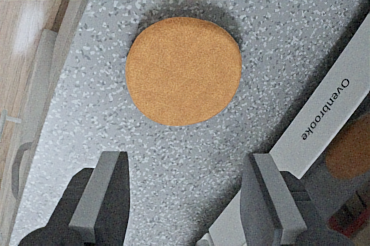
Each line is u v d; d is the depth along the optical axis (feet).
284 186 0.268
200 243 0.992
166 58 0.785
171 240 1.279
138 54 0.761
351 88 0.862
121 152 0.317
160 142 0.999
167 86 0.826
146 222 1.183
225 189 1.189
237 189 1.206
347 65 0.891
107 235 0.234
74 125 0.894
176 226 1.237
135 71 0.782
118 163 0.297
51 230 0.197
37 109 2.292
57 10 3.516
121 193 0.295
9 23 3.442
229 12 0.827
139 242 1.238
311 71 0.995
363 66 0.845
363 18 0.935
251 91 0.980
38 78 2.611
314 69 0.994
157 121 0.877
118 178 0.279
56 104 0.846
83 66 0.810
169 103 0.855
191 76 0.829
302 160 0.941
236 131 1.051
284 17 0.872
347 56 0.898
